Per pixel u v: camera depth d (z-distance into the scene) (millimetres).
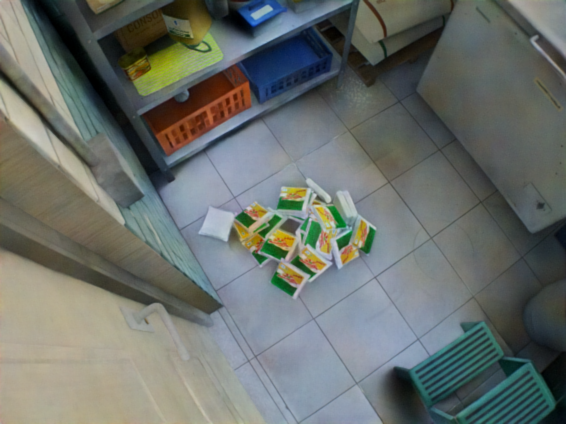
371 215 1941
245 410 1345
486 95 1670
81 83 1274
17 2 762
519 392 1316
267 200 1964
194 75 1469
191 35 1322
